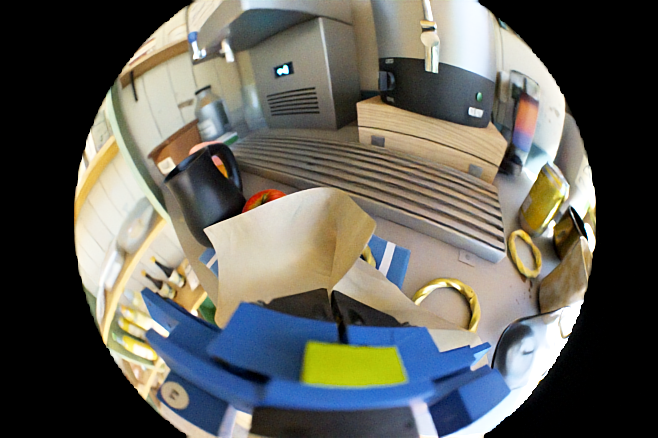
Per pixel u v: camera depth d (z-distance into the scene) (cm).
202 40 12.9
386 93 21.7
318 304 9.0
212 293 16.2
